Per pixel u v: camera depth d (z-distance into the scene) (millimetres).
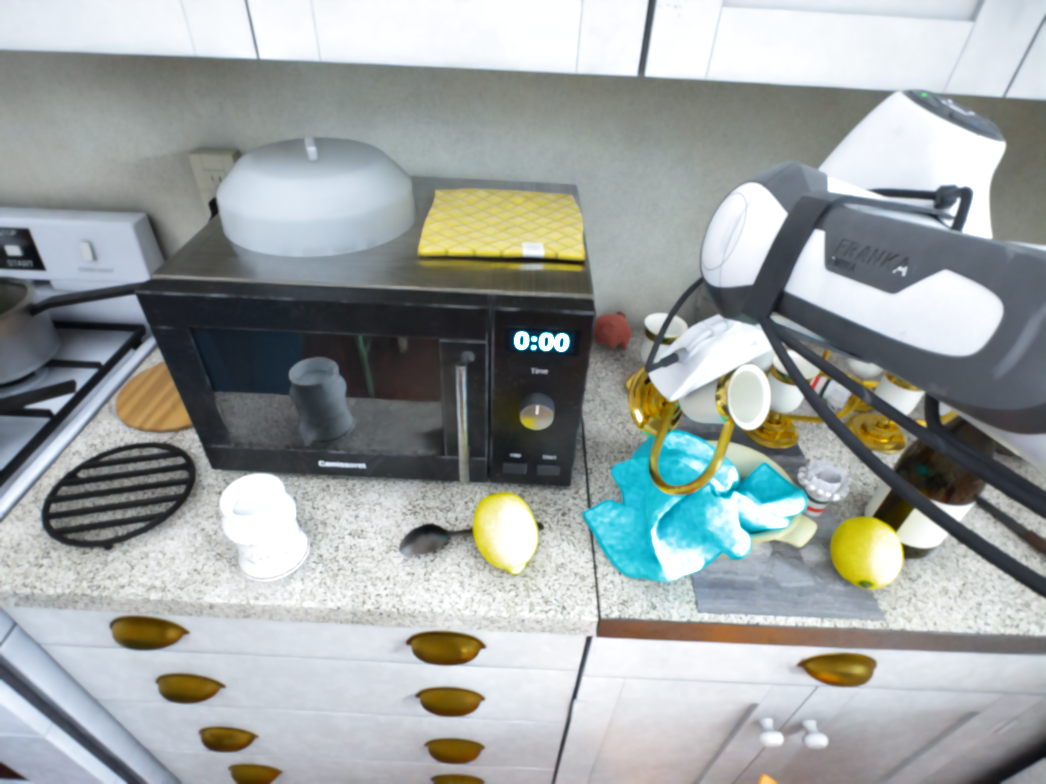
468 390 673
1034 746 912
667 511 688
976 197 341
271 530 628
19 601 661
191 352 648
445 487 788
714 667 759
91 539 702
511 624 659
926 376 223
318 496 767
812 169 330
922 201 351
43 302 879
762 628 649
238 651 774
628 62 550
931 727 887
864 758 977
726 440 571
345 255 675
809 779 1051
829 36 530
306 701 873
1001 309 200
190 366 661
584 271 666
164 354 651
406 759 1023
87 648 783
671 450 731
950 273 219
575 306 608
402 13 530
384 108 876
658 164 918
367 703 871
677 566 655
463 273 651
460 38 542
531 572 690
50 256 978
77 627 746
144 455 784
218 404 700
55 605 664
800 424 917
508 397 678
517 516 663
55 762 885
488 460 791
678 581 688
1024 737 889
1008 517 776
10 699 752
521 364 646
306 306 605
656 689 807
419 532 705
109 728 946
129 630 715
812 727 855
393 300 604
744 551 619
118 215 967
